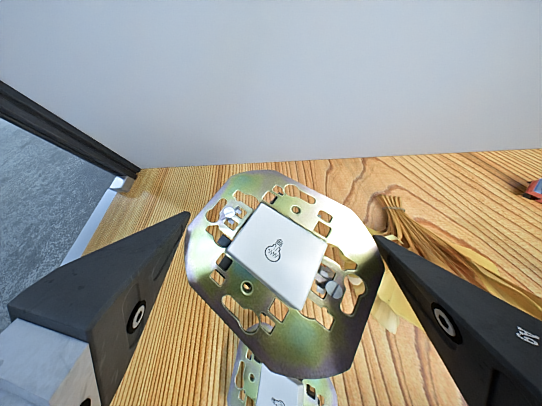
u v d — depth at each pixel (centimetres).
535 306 12.3
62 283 5.3
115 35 15.5
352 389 14.1
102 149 31.0
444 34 13.8
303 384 13.7
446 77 16.7
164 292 21.5
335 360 5.9
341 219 8.2
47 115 24.2
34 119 22.8
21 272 93.0
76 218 111.6
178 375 16.5
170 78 18.9
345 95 19.2
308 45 15.1
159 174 36.6
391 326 15.4
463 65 15.7
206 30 14.7
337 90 18.7
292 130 24.7
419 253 18.4
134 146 31.2
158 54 16.7
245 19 13.8
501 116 20.2
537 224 18.8
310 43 15.0
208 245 8.4
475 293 5.1
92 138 29.7
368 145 26.4
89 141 29.1
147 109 23.1
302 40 14.8
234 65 17.1
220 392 15.3
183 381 16.2
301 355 6.0
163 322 19.5
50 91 21.6
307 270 6.6
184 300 20.5
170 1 13.2
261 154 30.6
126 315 5.3
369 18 13.2
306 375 5.8
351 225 8.0
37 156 181.8
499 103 18.7
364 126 23.0
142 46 16.2
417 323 13.9
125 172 34.6
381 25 13.6
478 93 17.9
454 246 18.3
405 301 14.9
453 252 17.1
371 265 7.1
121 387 16.7
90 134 29.0
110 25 14.9
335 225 8.1
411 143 25.3
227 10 13.4
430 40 14.2
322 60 16.1
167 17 14.1
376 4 12.5
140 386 16.5
